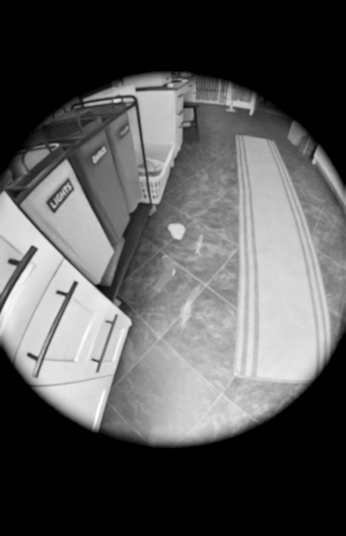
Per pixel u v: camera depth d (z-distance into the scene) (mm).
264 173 1701
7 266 214
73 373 399
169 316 940
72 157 504
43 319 289
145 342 869
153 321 927
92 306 461
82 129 478
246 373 765
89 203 669
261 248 1168
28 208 382
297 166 1824
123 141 753
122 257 1023
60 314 290
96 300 478
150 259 1150
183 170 1747
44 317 291
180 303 978
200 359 816
